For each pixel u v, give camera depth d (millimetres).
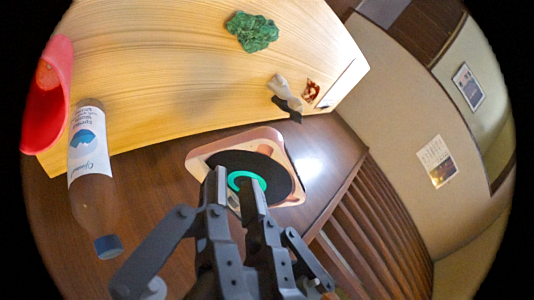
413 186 1007
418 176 965
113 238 93
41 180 100
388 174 1148
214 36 201
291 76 426
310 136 770
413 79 820
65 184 158
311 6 235
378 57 947
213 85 290
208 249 67
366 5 945
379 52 926
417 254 753
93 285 105
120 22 91
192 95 276
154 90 210
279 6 208
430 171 882
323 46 379
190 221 70
